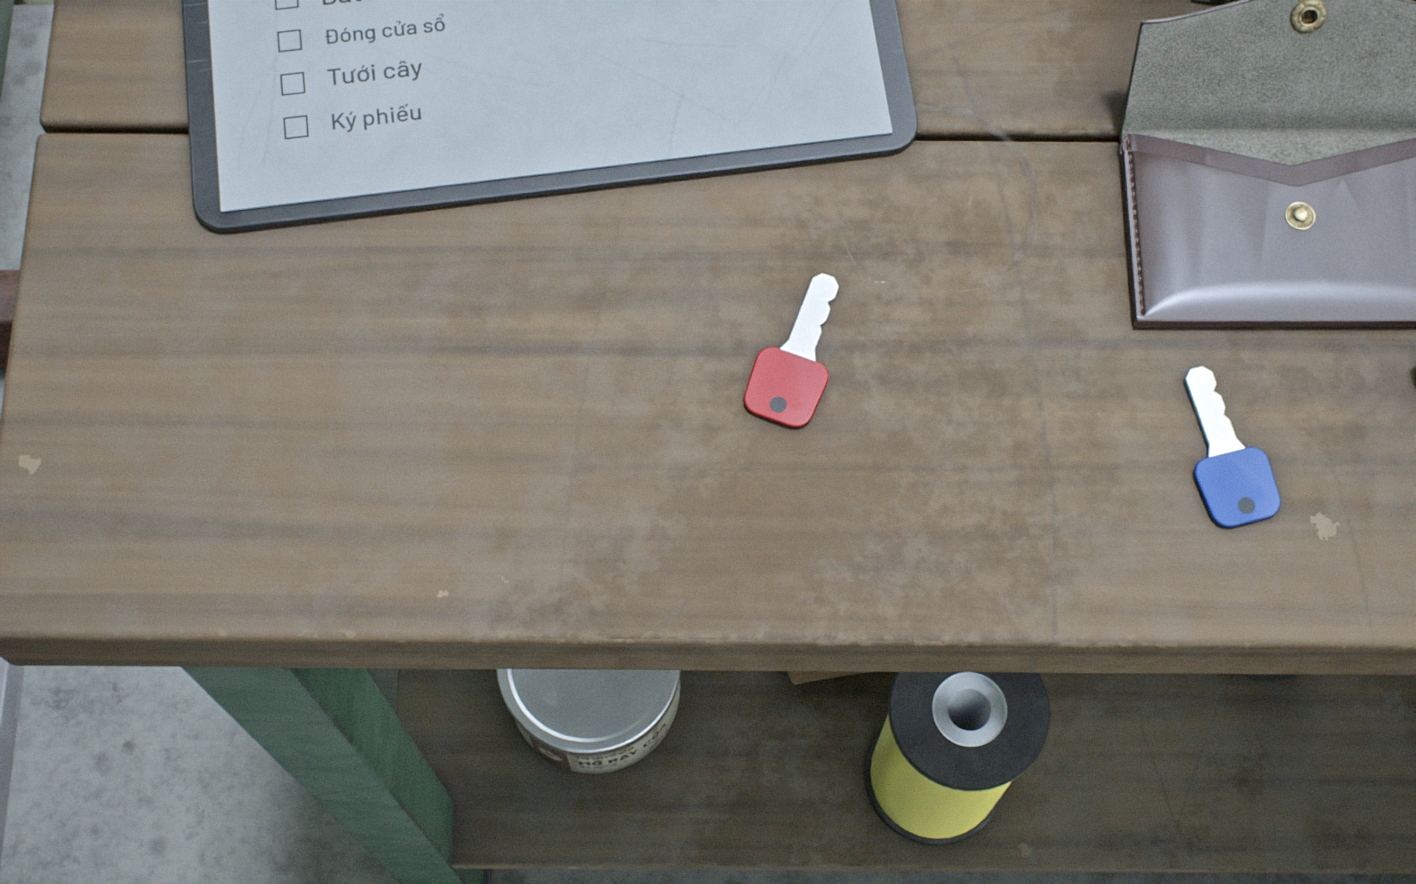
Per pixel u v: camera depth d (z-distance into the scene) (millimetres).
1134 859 1221
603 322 645
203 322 644
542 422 634
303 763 915
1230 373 642
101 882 1392
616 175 658
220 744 1424
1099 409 637
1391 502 628
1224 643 614
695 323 645
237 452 630
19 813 1407
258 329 643
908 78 671
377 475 628
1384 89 657
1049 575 620
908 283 651
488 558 619
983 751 1060
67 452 629
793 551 621
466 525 623
